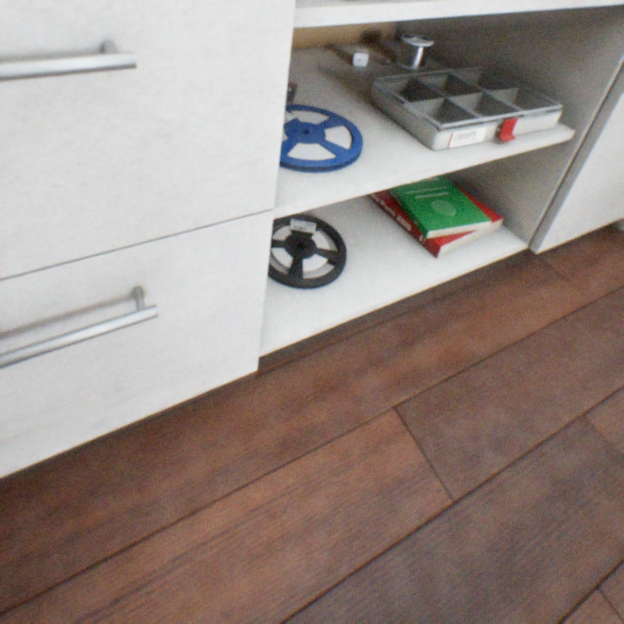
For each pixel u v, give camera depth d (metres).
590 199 0.827
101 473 0.568
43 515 0.528
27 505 0.535
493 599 0.489
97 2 0.284
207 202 0.412
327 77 0.863
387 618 0.471
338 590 0.487
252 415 0.641
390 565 0.508
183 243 0.425
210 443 0.606
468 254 0.814
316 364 0.716
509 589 0.497
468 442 0.628
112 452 0.589
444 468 0.598
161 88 0.334
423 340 0.767
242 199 0.430
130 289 0.425
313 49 1.007
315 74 0.873
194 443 0.605
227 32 0.334
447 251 0.806
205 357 0.537
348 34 1.046
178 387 0.544
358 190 0.556
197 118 0.361
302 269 0.741
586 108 0.711
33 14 0.272
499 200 0.893
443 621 0.472
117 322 0.390
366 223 0.871
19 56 0.280
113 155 0.345
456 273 0.780
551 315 0.832
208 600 0.474
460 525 0.545
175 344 0.498
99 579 0.483
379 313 0.811
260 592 0.482
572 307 0.852
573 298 0.872
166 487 0.559
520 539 0.537
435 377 0.710
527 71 0.796
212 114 0.366
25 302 0.379
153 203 0.385
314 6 0.399
